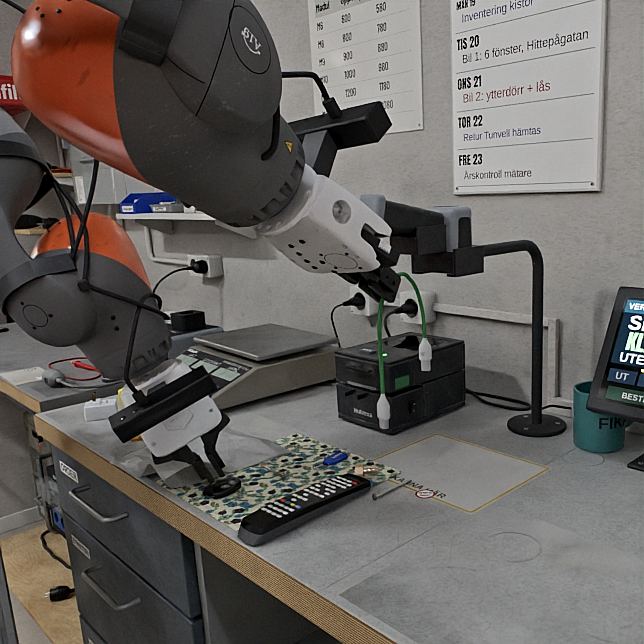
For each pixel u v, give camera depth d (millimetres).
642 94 1006
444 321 1378
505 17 1134
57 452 1288
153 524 1009
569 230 1136
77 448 1156
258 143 495
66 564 2157
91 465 1121
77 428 1221
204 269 1928
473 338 1331
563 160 1108
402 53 1318
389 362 1096
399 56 1325
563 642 606
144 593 1093
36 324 755
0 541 2336
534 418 1137
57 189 821
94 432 1197
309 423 1205
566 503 870
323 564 747
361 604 672
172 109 426
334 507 881
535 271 1080
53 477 2255
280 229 565
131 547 1096
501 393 1307
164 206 1889
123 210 2005
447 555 756
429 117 1305
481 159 1224
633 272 1069
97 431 1202
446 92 1264
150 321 830
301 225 571
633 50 1004
